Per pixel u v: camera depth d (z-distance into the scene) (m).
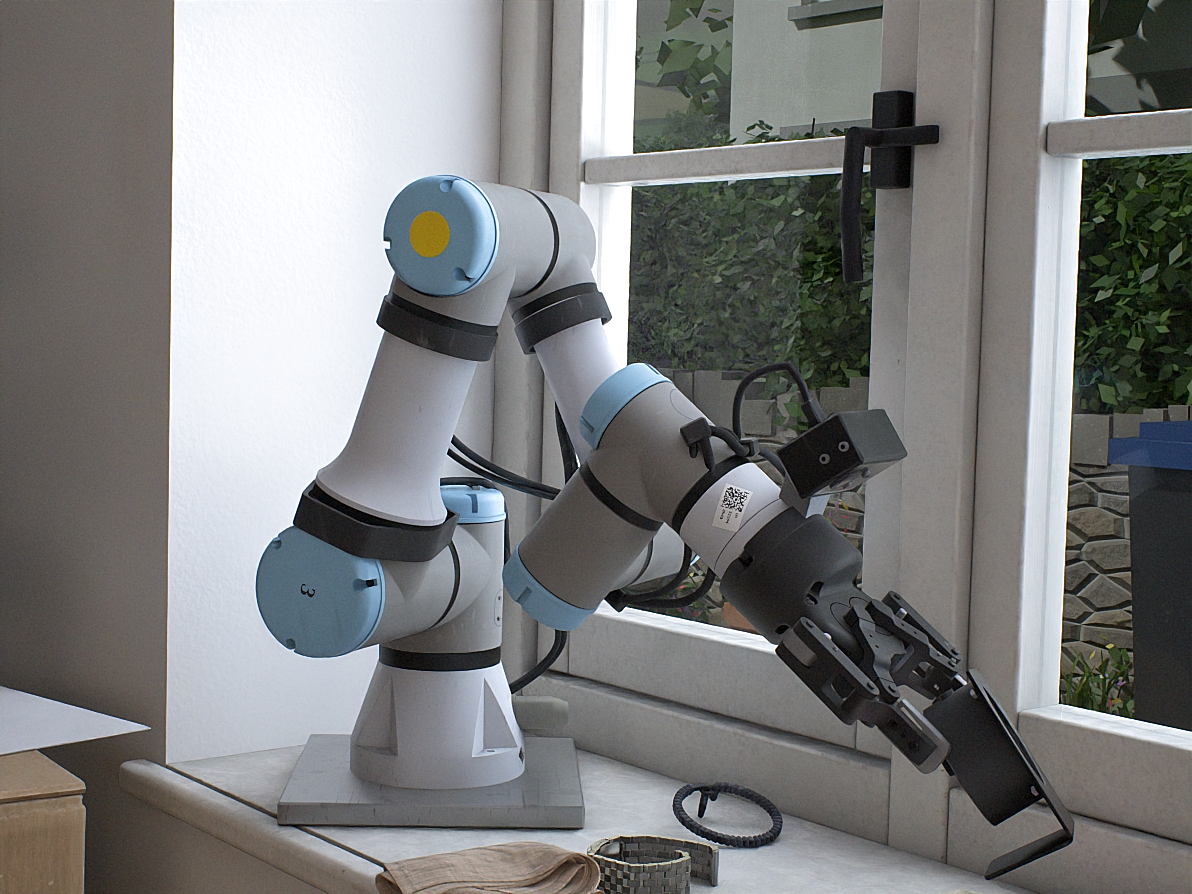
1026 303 1.151
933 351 1.192
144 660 1.429
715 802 1.332
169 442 1.387
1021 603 1.161
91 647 1.507
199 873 1.364
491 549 1.311
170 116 1.375
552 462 1.533
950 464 1.183
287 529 1.187
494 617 1.319
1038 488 1.163
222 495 1.419
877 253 1.247
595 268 1.515
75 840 1.144
